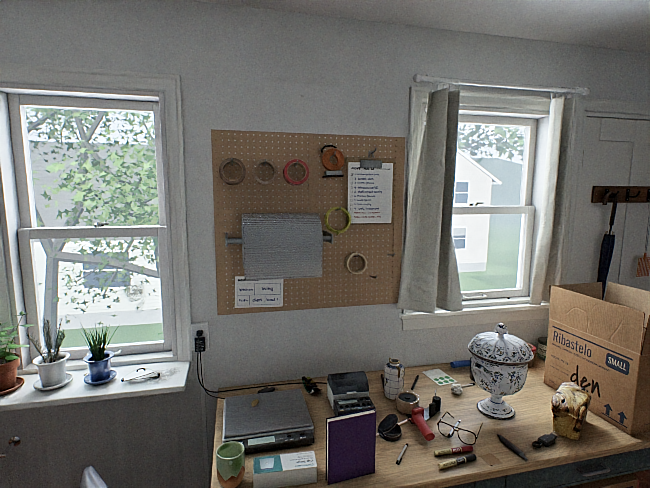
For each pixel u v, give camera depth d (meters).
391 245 1.847
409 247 1.836
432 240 1.779
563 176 1.895
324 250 1.772
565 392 1.458
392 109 1.787
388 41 1.740
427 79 1.693
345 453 1.188
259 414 1.470
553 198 1.890
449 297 1.838
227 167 1.623
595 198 2.121
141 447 1.725
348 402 1.545
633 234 2.241
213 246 1.681
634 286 2.307
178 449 1.766
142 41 1.512
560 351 1.719
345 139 1.725
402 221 1.844
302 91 1.681
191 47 1.555
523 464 1.279
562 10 1.599
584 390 1.479
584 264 2.187
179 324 1.680
